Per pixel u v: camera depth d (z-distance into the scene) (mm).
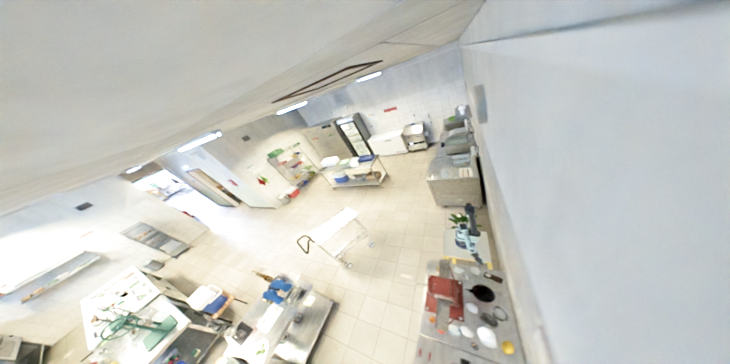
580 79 201
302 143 6845
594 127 191
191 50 207
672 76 97
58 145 366
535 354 752
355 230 3586
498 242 1822
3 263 3416
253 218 5577
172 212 5383
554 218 333
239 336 1766
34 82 160
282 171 5968
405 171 4921
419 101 5161
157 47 178
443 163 3181
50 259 3789
